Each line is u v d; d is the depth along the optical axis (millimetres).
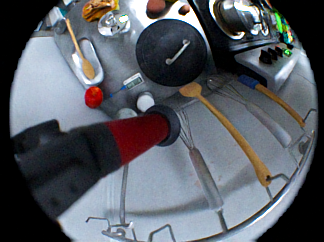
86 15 102
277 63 113
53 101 141
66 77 205
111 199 168
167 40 232
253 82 146
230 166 131
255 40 236
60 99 170
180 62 281
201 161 111
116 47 235
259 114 103
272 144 97
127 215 125
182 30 221
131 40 234
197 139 213
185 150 208
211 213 84
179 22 209
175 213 109
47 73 114
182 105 302
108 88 311
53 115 134
